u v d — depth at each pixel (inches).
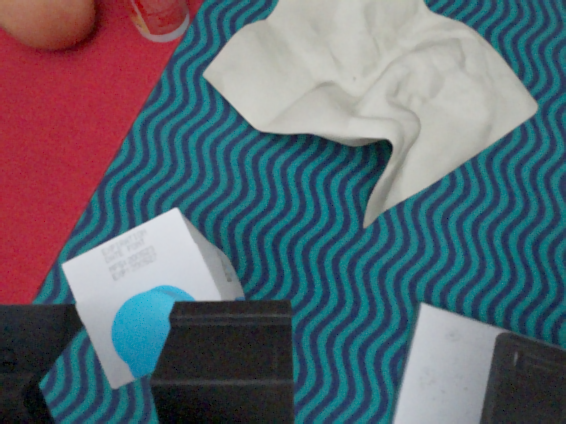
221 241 11.86
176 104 12.84
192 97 12.91
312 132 10.46
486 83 12.00
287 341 2.75
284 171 12.38
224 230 11.94
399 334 11.33
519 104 12.53
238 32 12.59
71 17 11.31
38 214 11.82
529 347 10.52
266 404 2.52
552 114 12.96
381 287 11.62
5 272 11.42
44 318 5.62
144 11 11.58
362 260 11.79
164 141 12.55
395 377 11.07
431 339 10.91
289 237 11.92
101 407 10.79
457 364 10.77
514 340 10.56
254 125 12.14
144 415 10.76
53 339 5.83
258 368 2.53
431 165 12.28
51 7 10.77
